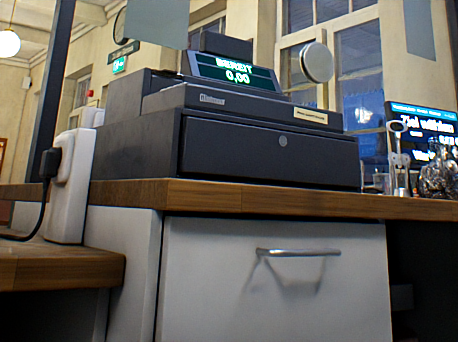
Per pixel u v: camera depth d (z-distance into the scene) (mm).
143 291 659
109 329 708
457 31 2446
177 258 676
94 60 7072
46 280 649
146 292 658
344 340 796
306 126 941
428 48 2320
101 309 714
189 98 813
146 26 1505
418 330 1782
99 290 720
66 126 7819
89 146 896
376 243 892
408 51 2225
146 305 653
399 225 1939
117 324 693
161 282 666
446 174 1191
